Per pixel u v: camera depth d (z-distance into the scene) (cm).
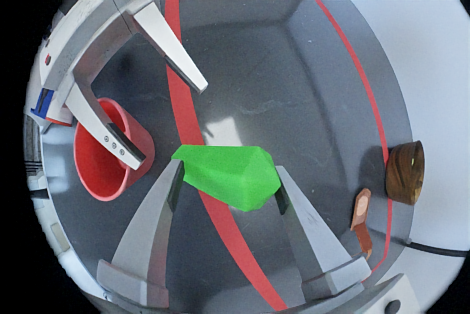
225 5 24.9
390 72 43.1
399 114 40.8
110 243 12.4
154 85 19.6
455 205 18.3
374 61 39.2
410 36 29.8
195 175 8.5
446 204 24.2
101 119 5.1
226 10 24.8
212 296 16.9
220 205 20.8
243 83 24.1
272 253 22.0
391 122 37.6
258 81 24.9
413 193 30.1
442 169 29.4
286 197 7.7
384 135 35.1
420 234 36.2
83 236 8.8
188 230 18.7
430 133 35.1
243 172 6.8
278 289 21.1
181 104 20.8
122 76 17.5
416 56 31.6
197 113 21.4
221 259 19.3
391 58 43.4
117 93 17.1
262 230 22.2
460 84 15.4
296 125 26.1
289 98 26.3
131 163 6.1
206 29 23.1
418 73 33.8
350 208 28.3
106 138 5.2
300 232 5.9
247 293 19.1
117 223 14.3
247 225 21.6
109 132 5.3
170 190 6.3
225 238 20.2
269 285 20.7
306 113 27.0
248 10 26.4
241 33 25.1
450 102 22.6
